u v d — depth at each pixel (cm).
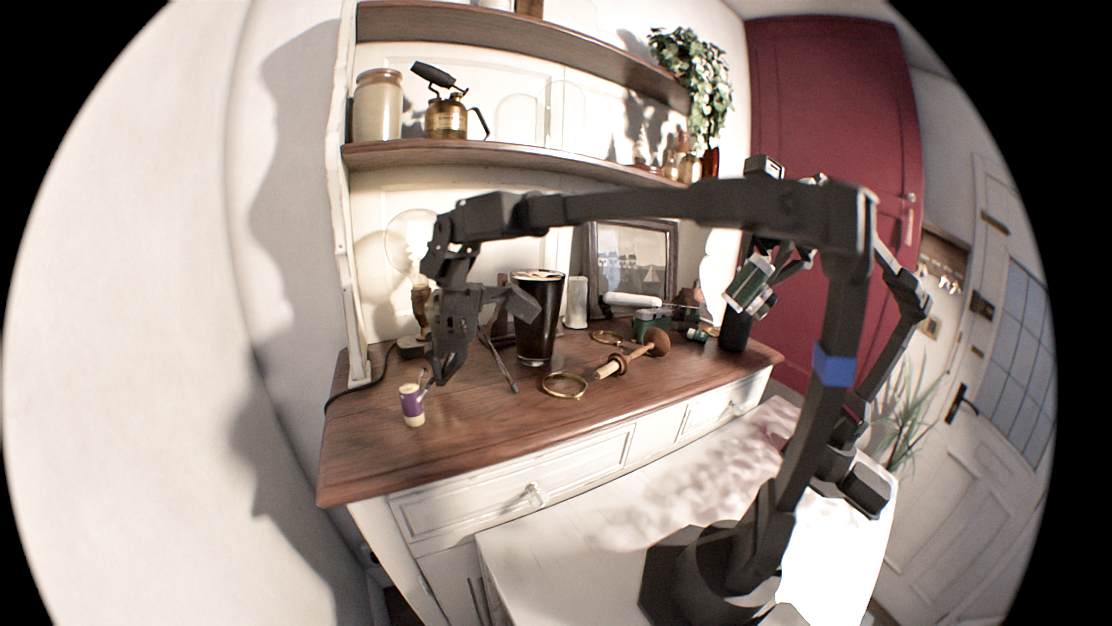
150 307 17.5
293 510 54.1
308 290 51.2
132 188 9.1
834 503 40.0
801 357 91.5
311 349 56.9
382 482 29.0
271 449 51.4
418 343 53.4
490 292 36.5
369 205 46.3
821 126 50.4
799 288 85.8
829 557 30.7
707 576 26.0
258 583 30.3
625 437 47.6
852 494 39.1
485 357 54.3
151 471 15.8
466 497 37.2
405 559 38.3
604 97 52.4
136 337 15.2
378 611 83.5
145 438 15.8
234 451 36.2
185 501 20.7
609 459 47.3
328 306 54.8
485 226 23.8
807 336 87.4
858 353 68.9
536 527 41.6
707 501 44.8
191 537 19.6
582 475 46.6
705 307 59.9
